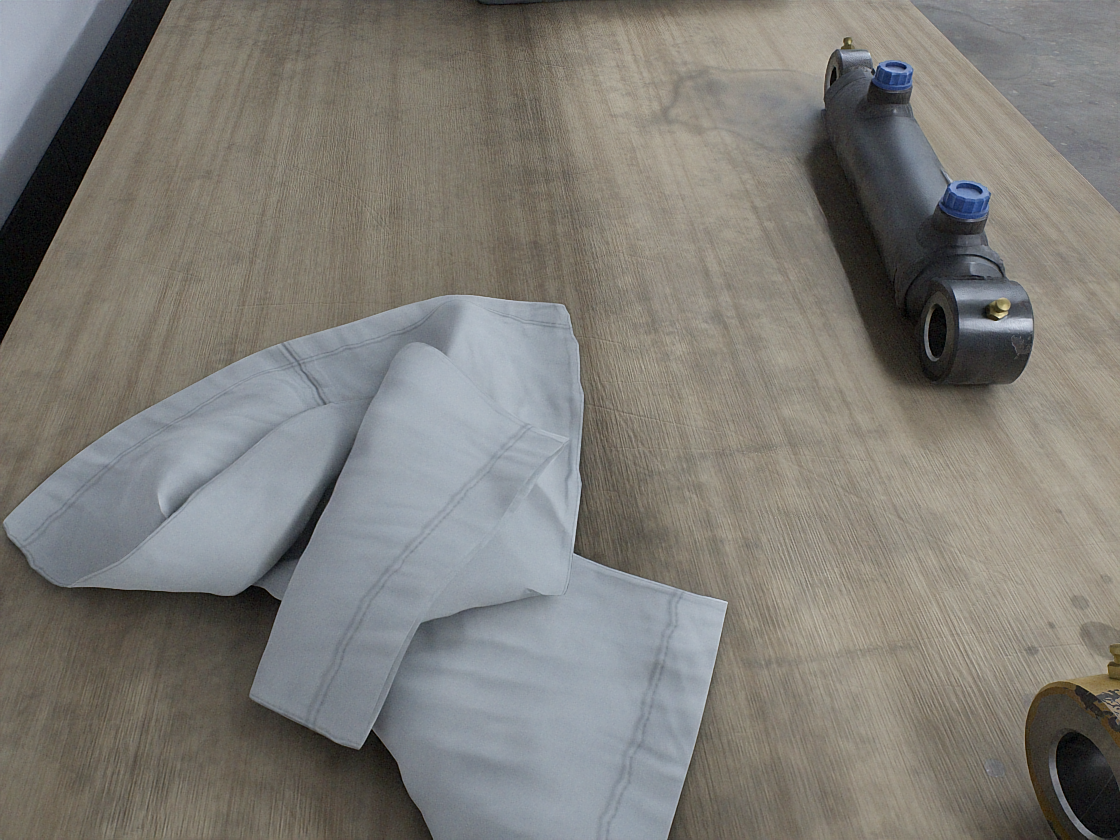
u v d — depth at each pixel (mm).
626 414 466
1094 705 284
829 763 337
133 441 447
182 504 391
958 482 435
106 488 426
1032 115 1101
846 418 465
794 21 822
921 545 408
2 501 424
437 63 758
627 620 376
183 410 462
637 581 390
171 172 632
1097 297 537
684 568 398
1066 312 527
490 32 803
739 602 386
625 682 355
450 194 614
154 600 386
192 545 371
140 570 367
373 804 326
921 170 538
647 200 610
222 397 463
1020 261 562
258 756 338
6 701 353
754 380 485
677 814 324
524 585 363
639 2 852
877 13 835
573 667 353
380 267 555
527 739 327
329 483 406
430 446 408
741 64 759
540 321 514
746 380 485
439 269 554
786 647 371
